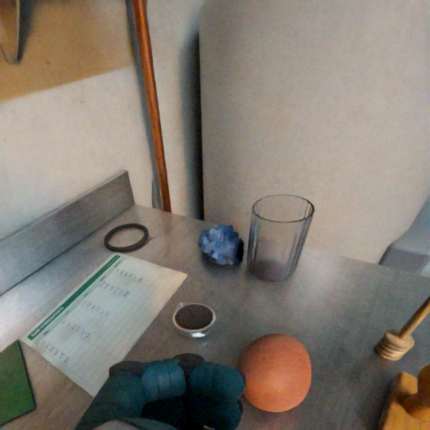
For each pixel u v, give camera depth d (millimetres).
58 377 294
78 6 376
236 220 569
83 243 504
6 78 342
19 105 364
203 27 442
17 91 356
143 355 294
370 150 377
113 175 534
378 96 333
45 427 255
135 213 557
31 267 452
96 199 506
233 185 525
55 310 371
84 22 390
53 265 466
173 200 725
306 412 223
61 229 470
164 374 102
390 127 355
